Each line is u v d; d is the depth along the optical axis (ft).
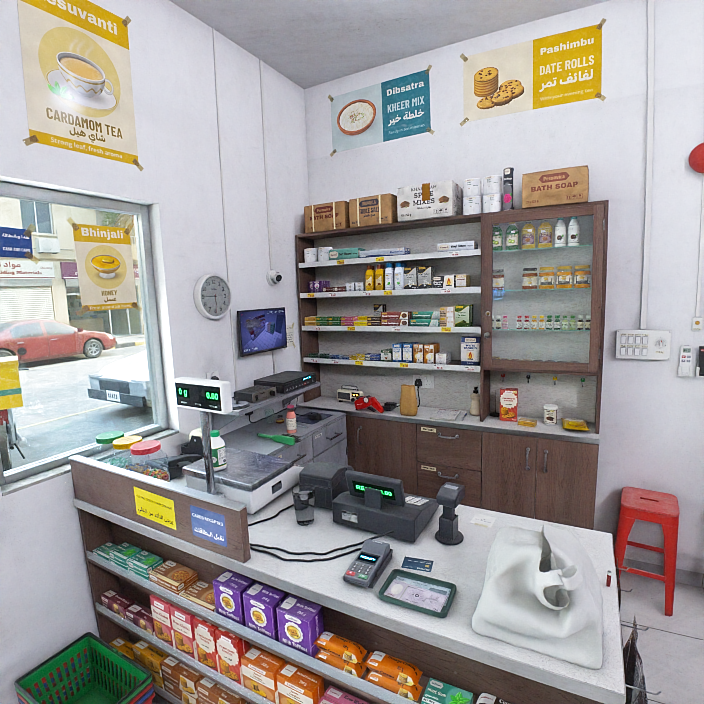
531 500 7.712
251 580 4.440
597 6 6.932
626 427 7.652
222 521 4.131
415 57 8.533
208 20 7.134
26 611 5.093
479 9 7.095
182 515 4.430
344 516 4.654
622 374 7.572
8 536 4.923
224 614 4.432
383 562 3.882
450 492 4.280
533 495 7.682
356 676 3.657
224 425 7.658
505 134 7.945
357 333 10.029
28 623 5.112
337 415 9.017
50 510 5.350
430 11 7.134
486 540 4.309
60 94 5.242
